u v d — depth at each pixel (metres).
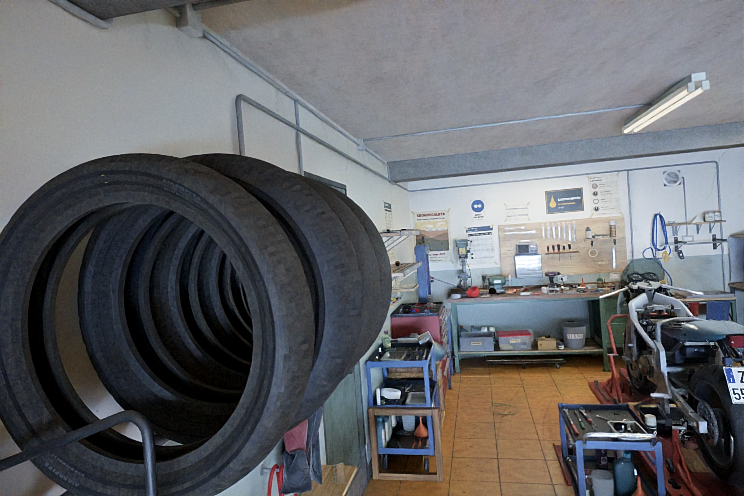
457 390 5.124
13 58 0.954
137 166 0.747
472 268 6.315
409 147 4.277
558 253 6.006
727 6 1.863
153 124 1.350
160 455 0.850
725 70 2.707
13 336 0.834
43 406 0.829
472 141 4.226
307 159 2.586
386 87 2.502
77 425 0.912
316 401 0.933
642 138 4.482
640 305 3.680
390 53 2.042
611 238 5.805
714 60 2.511
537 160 4.685
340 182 3.197
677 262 5.798
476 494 3.105
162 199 0.764
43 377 0.918
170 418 0.985
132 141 1.261
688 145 4.405
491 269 6.264
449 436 3.998
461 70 2.329
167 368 1.163
